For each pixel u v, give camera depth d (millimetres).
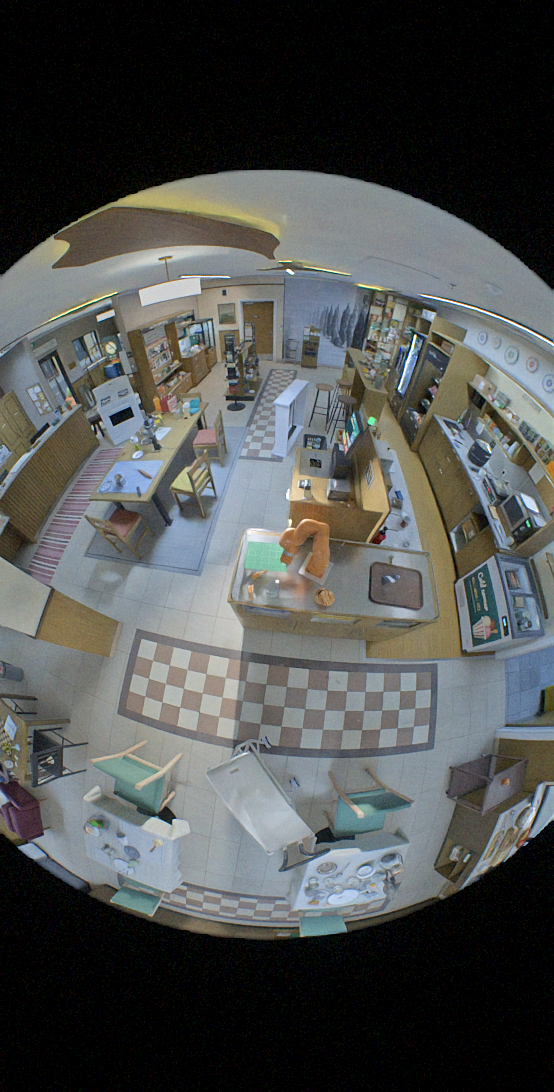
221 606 2522
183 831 974
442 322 2274
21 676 1875
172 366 4356
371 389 2861
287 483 3399
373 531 1628
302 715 1983
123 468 2547
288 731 1907
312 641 2343
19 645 2106
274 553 1693
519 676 1916
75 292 846
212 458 3414
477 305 1023
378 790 1237
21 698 1566
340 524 1579
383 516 1459
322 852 695
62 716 1771
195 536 2947
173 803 1459
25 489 2524
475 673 2044
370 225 294
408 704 1971
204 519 3074
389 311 4021
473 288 592
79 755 1572
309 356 5570
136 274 1147
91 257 260
